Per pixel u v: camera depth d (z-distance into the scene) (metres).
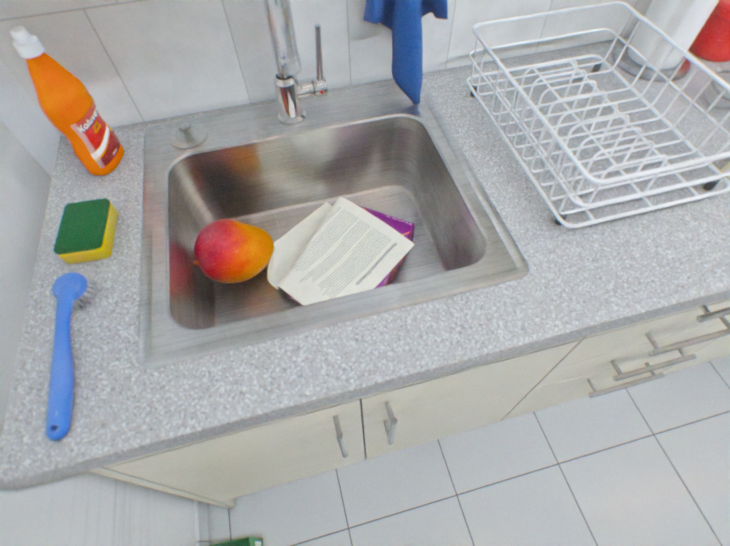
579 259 0.606
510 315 0.560
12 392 0.517
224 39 0.713
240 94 0.800
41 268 0.617
